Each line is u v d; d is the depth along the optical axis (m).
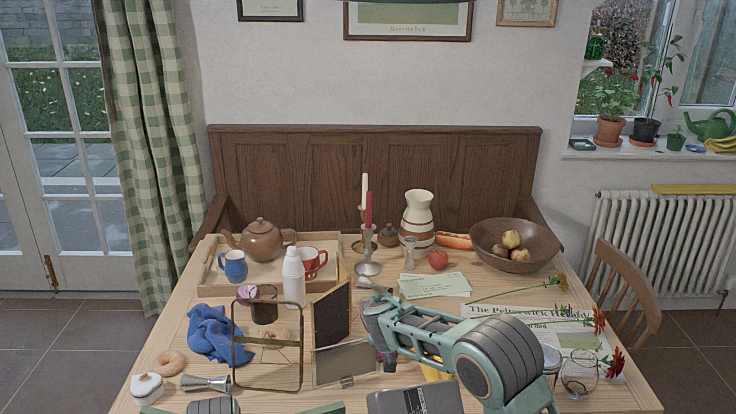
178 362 1.300
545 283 1.679
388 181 2.360
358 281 1.622
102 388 2.215
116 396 2.178
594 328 1.472
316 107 2.242
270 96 2.215
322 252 1.667
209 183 2.389
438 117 2.274
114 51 1.949
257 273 1.690
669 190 2.341
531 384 0.648
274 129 2.221
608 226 2.410
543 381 0.659
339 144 2.273
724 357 2.437
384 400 0.516
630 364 1.349
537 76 2.203
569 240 2.572
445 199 2.403
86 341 2.478
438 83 2.207
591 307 1.567
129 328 2.572
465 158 2.323
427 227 1.740
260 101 2.224
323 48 2.131
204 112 2.239
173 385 1.262
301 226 2.449
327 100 2.229
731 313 2.743
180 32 2.088
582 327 1.476
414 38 2.103
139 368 1.311
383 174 2.340
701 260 2.504
